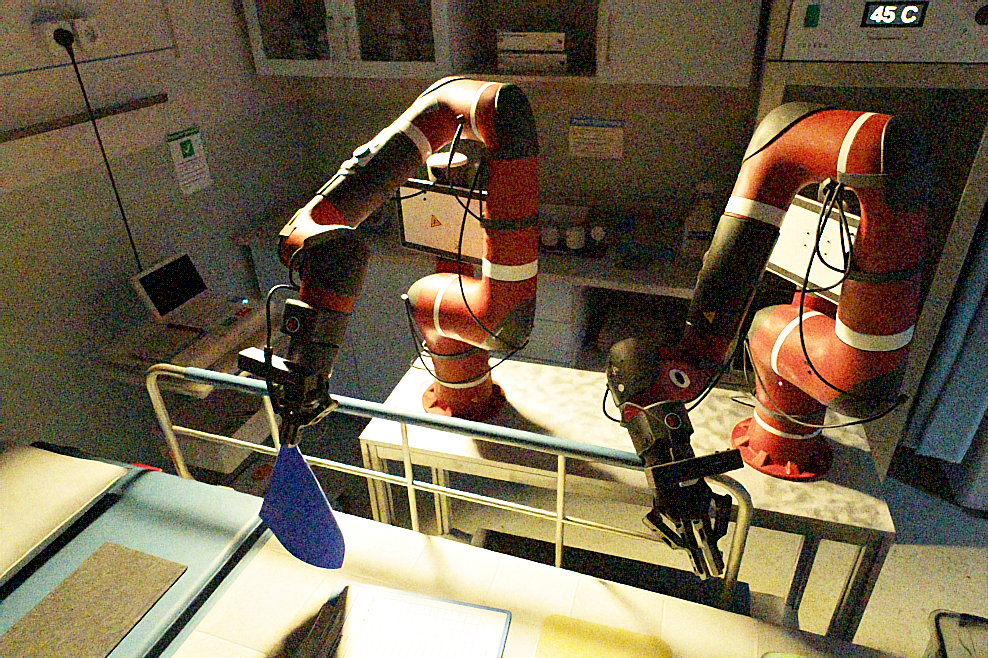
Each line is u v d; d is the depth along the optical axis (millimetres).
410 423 1184
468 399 1530
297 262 1013
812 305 1205
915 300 940
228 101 2384
